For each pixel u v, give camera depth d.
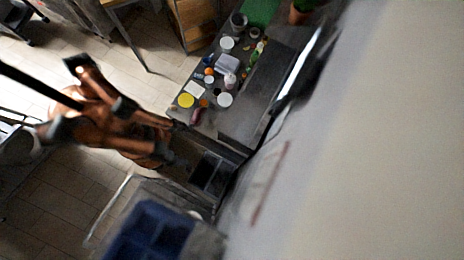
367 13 0.588
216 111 1.587
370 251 0.183
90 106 1.151
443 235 0.142
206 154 2.233
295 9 1.015
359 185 0.235
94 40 2.662
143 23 2.783
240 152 1.553
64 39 2.634
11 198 2.007
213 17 2.331
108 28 2.489
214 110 1.588
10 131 1.702
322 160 0.354
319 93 0.609
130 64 2.609
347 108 0.369
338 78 0.512
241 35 1.794
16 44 2.570
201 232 0.811
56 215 2.113
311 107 0.612
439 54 0.233
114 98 0.960
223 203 1.972
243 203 0.863
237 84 1.663
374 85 0.323
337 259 0.214
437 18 0.273
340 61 0.579
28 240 2.050
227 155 1.922
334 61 0.645
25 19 2.435
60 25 2.683
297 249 0.292
